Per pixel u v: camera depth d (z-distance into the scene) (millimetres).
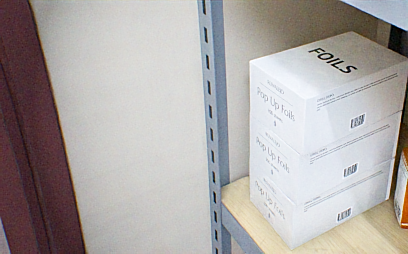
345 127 669
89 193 766
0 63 676
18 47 620
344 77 649
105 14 675
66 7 643
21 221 873
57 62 662
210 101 719
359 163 730
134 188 812
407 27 380
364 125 698
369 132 715
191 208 907
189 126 831
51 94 664
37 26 632
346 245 729
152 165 816
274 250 713
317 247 722
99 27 677
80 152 731
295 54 700
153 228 870
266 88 657
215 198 800
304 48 720
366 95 673
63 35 654
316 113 617
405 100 1016
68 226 756
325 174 687
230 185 827
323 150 663
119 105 738
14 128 718
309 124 616
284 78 635
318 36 940
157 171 827
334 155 683
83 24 663
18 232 881
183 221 907
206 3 646
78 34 664
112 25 686
